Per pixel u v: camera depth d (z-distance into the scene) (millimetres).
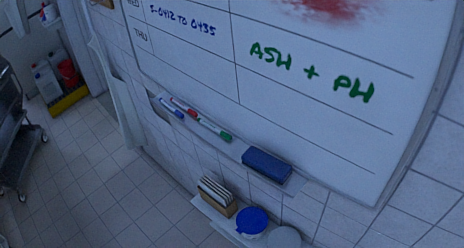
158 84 1028
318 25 457
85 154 1943
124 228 1463
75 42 2158
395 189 532
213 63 717
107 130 2165
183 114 883
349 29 422
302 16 469
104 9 1129
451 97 360
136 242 1392
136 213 1564
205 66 750
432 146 421
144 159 1933
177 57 831
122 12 948
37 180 1669
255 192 1000
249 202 1100
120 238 1400
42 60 2439
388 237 626
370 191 569
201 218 1561
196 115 886
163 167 1835
